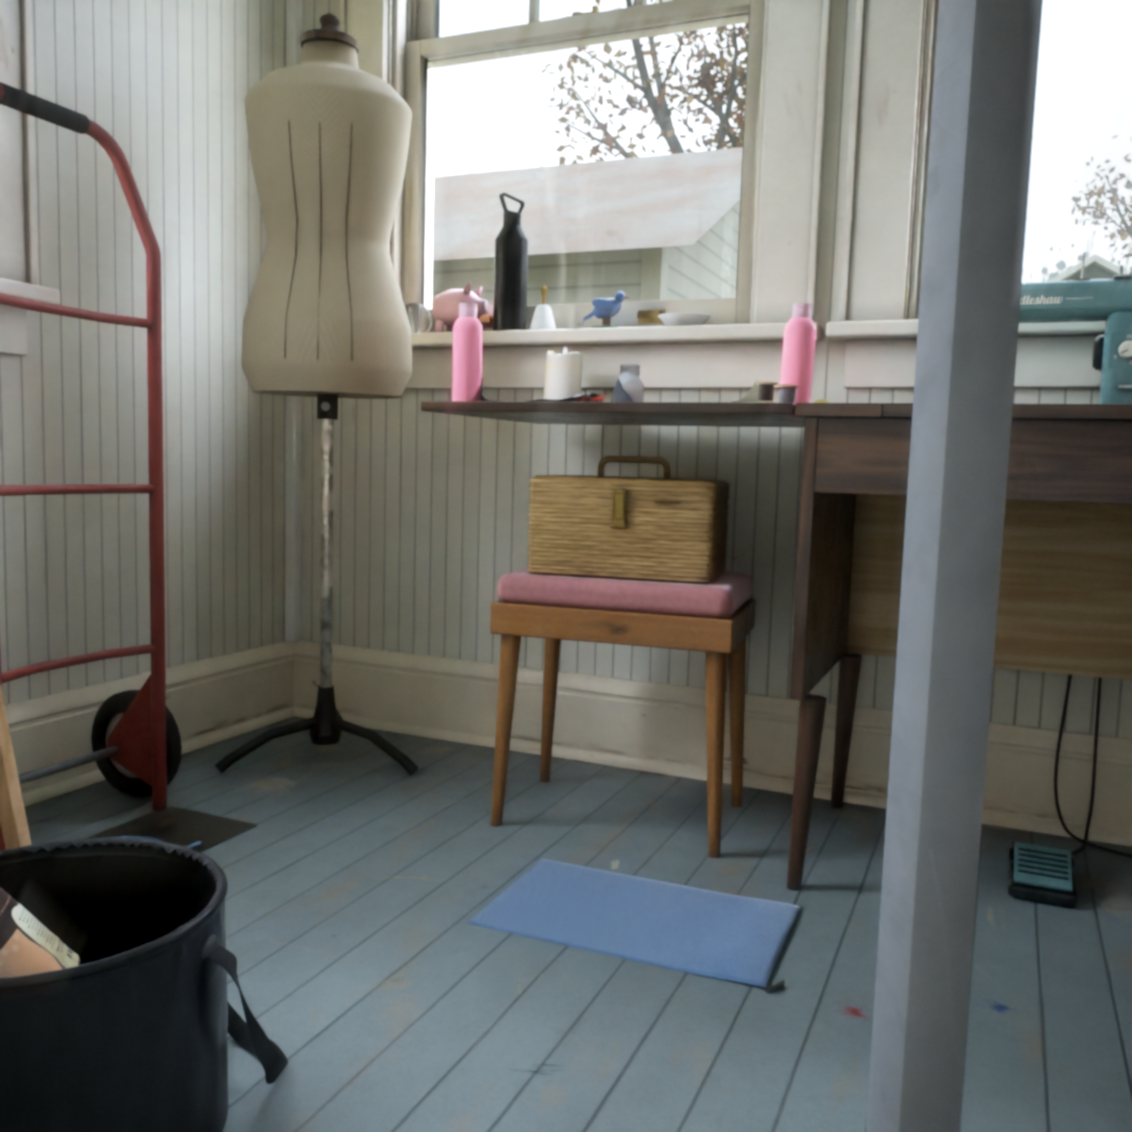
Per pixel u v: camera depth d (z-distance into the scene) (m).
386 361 2.008
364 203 1.979
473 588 2.317
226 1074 0.977
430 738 2.352
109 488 1.690
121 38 1.944
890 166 1.872
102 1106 0.826
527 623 1.739
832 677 2.009
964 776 0.332
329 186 1.950
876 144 1.878
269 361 1.972
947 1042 0.342
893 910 0.347
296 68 1.937
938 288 0.324
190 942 0.889
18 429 1.799
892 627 1.902
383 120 1.963
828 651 1.728
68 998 0.804
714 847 1.680
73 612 1.932
